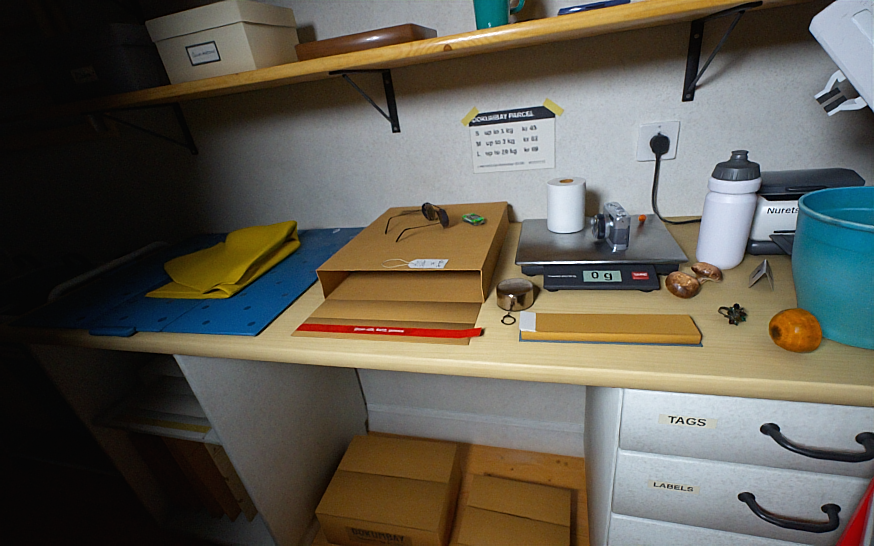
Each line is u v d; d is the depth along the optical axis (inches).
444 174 42.01
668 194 37.31
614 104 35.02
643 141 35.48
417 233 35.08
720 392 19.35
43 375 53.26
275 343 26.98
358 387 59.57
